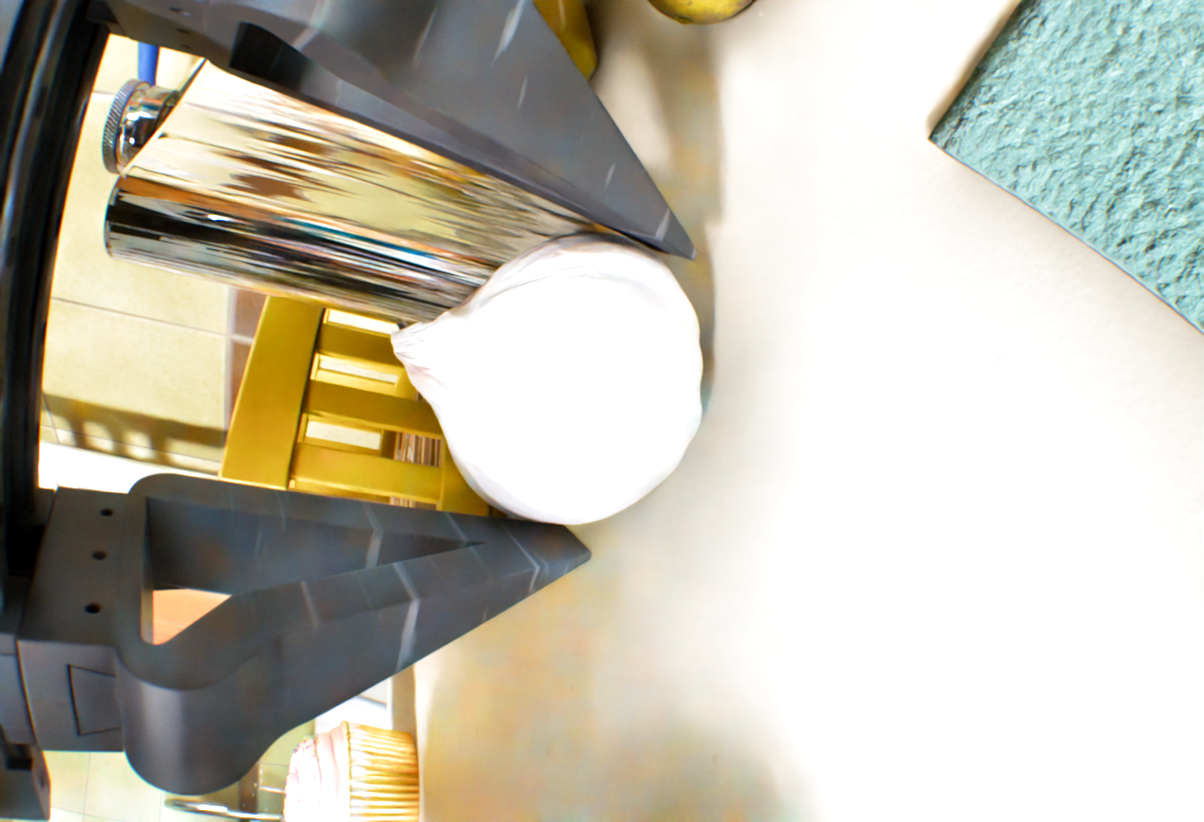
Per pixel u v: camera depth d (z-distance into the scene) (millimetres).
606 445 87
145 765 59
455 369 95
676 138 139
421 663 265
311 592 80
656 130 149
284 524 96
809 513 82
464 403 94
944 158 70
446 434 101
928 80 73
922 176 73
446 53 59
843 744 67
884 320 76
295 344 182
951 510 62
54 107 56
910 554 66
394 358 198
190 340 474
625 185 83
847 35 90
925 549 64
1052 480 52
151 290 426
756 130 109
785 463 88
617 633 120
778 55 107
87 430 537
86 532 74
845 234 85
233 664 63
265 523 95
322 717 1414
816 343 87
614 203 83
